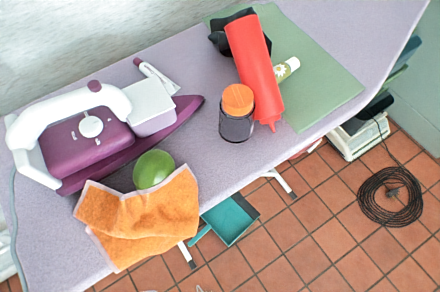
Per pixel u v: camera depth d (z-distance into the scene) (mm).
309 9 609
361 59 543
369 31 576
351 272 1171
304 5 615
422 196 1304
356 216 1271
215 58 554
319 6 612
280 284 1158
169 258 1212
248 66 426
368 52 551
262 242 1232
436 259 1185
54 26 510
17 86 560
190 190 415
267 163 454
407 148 1413
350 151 1351
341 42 564
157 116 411
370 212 1273
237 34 415
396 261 1185
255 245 1227
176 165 455
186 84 527
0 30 466
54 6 484
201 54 559
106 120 419
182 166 422
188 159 459
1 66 512
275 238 1238
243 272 1181
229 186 438
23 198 437
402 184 1332
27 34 495
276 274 1175
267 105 437
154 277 1181
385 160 1388
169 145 471
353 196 1312
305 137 472
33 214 425
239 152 463
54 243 406
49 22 500
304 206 1297
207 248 1227
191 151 465
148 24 619
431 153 1392
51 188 443
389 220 1260
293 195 1293
